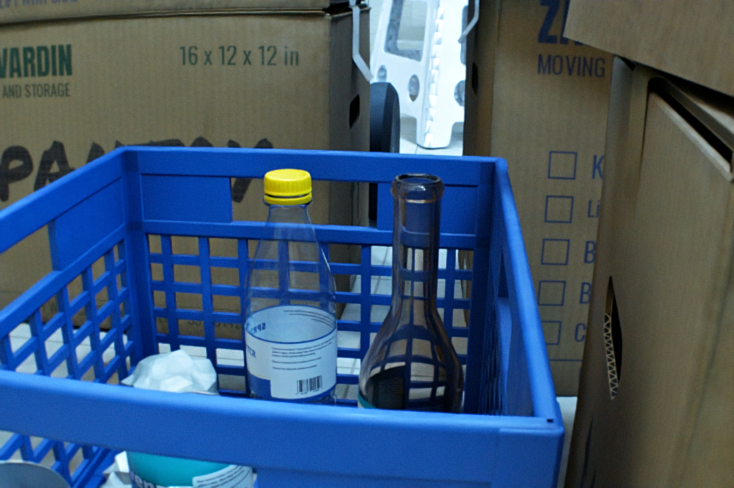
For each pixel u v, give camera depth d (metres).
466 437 0.220
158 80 0.681
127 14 0.663
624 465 0.245
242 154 0.566
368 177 0.563
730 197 0.150
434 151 1.634
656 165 0.243
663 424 0.191
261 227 0.582
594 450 0.335
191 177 0.575
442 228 0.570
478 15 0.723
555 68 0.584
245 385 0.626
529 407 0.241
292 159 0.564
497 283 0.468
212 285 0.604
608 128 0.435
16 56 0.685
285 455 0.227
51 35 0.676
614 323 0.482
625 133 0.338
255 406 0.225
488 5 0.630
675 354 0.187
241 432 0.226
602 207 0.437
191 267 0.733
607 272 0.370
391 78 1.792
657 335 0.216
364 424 0.221
